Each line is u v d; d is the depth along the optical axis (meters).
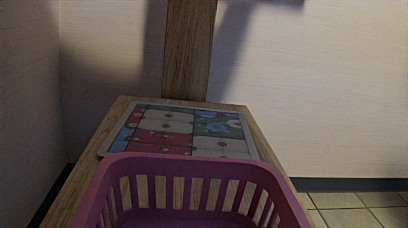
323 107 0.864
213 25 0.573
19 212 0.565
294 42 0.780
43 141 0.682
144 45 0.754
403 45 0.805
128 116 0.483
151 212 0.266
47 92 0.687
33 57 0.594
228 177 0.263
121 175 0.245
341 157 0.943
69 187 0.299
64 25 0.715
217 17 0.741
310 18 0.757
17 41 0.519
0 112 0.483
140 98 0.598
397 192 1.022
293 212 0.199
